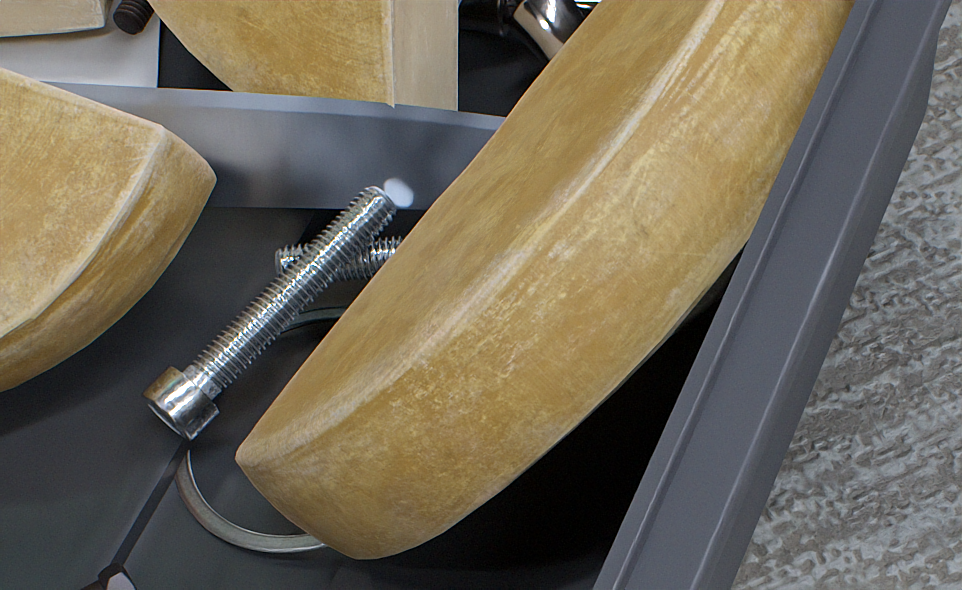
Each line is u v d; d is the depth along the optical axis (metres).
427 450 0.309
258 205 0.383
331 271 0.369
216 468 0.371
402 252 0.344
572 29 0.391
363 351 0.318
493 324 0.297
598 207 0.293
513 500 0.358
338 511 0.328
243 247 0.391
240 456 0.341
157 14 0.420
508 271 0.294
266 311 0.365
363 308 0.338
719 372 0.274
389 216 0.372
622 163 0.294
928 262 0.388
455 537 0.355
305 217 0.394
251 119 0.379
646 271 0.297
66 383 0.377
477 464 0.310
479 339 0.298
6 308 0.348
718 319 0.275
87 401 0.375
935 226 0.393
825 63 0.311
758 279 0.281
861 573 0.355
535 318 0.296
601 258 0.294
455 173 0.376
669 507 0.264
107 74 0.415
